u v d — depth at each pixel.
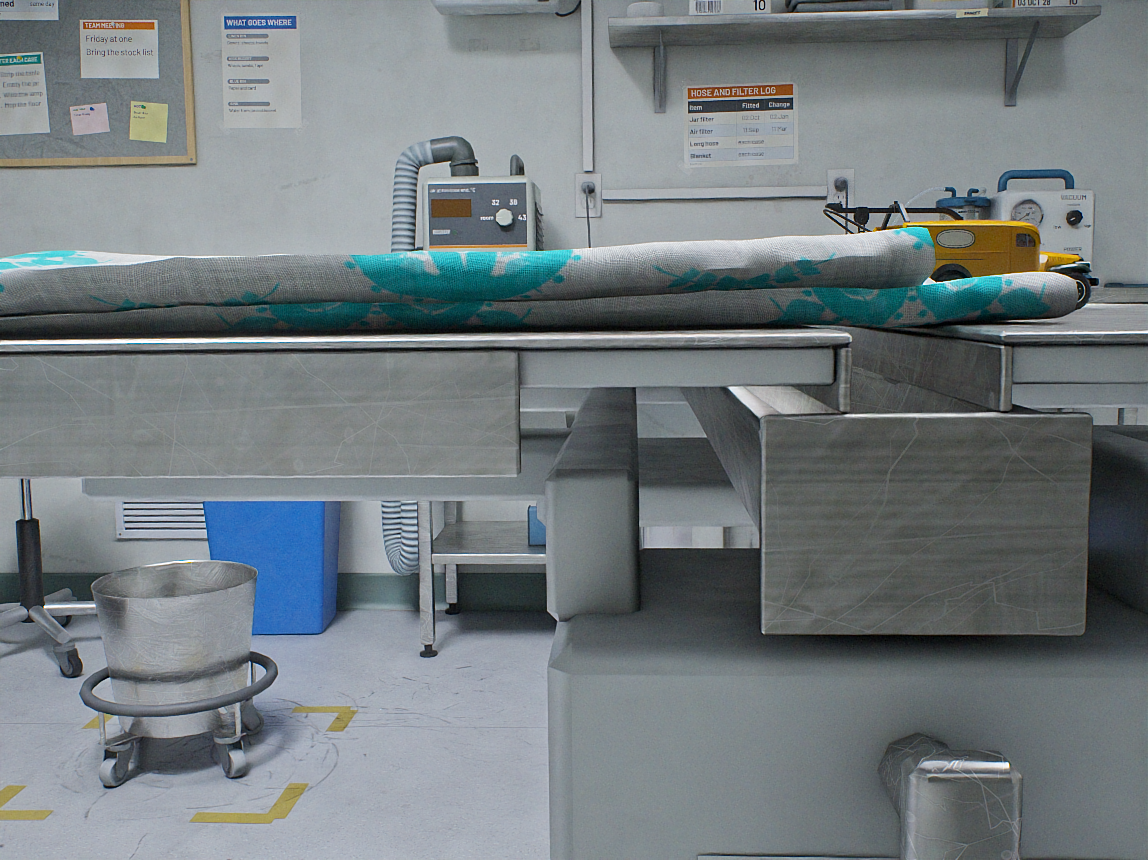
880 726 0.260
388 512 2.935
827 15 2.706
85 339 0.264
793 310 0.293
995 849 0.220
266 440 0.260
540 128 3.000
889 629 0.255
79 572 3.198
